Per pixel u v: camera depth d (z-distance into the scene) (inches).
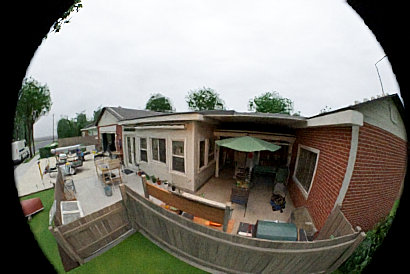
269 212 110.56
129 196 68.40
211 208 45.70
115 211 60.76
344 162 40.68
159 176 178.50
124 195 68.88
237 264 40.49
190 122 140.83
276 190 157.45
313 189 77.54
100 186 127.38
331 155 57.47
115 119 233.56
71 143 255.14
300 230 46.04
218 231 41.73
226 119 168.88
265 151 258.38
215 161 220.53
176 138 151.54
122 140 222.56
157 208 56.56
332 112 45.23
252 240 35.86
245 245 36.98
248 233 53.48
